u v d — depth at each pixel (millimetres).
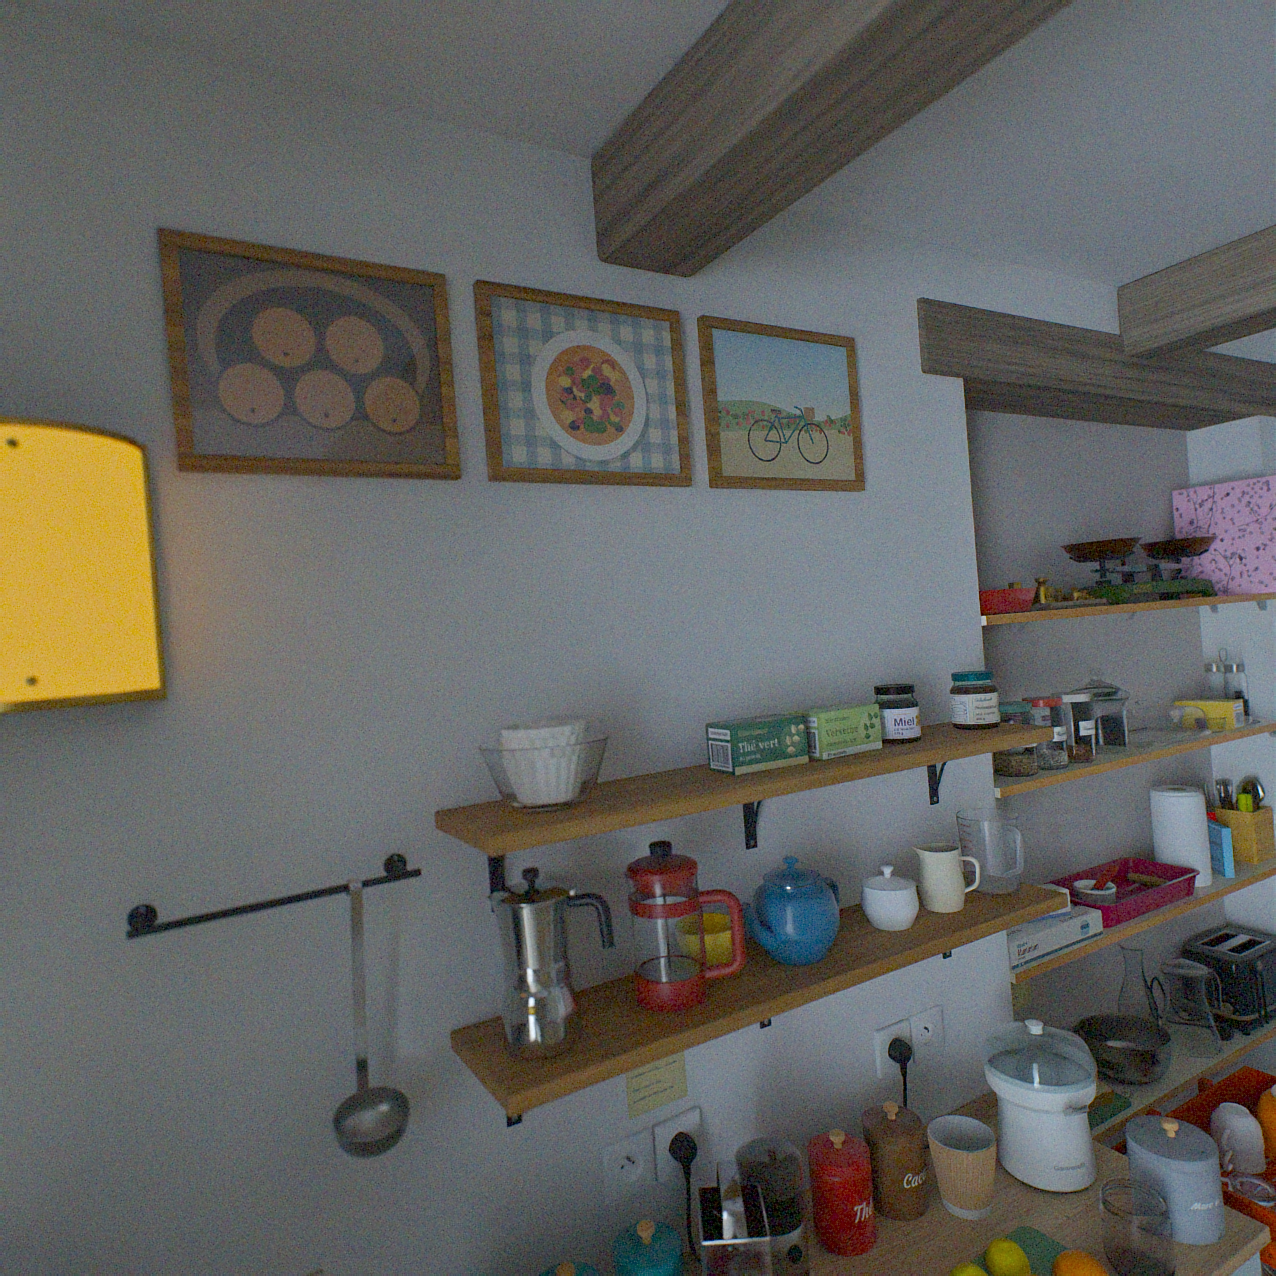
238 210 1043
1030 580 2093
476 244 1198
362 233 1118
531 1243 1181
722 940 1221
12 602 815
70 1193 921
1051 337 1851
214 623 1010
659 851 1165
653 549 1327
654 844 1172
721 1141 1347
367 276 1105
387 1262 1083
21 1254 899
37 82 947
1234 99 1287
